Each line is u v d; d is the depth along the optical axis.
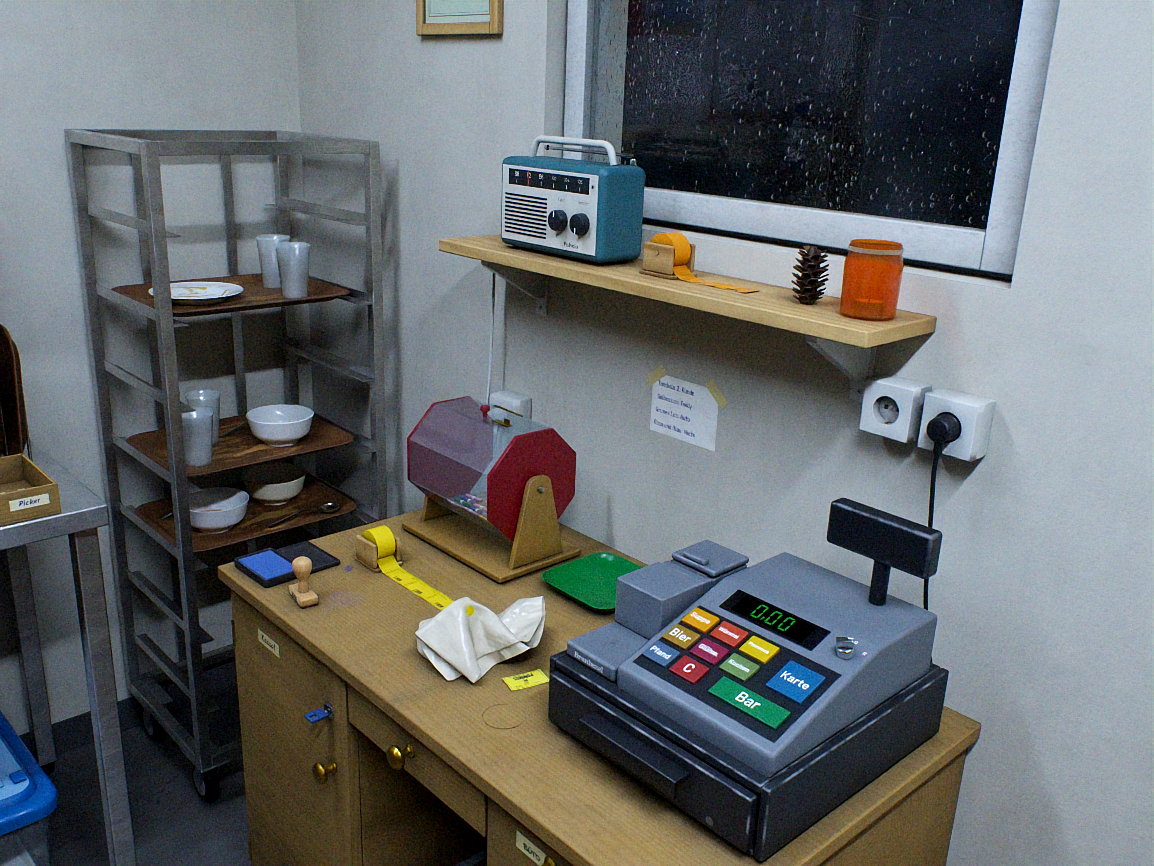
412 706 1.404
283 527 2.298
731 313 1.407
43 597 2.365
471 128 2.015
